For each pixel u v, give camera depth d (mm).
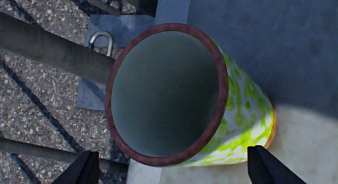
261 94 262
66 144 1288
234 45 294
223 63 227
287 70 280
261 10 291
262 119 258
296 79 277
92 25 1296
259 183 160
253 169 171
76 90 1301
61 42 841
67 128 1294
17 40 782
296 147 271
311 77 274
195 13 308
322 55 273
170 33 241
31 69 1370
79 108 1281
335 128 265
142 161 234
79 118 1284
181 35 240
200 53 252
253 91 250
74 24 1336
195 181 291
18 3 1424
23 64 1384
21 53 804
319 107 270
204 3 306
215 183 286
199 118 285
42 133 1323
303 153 269
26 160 1330
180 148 260
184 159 227
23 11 1412
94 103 1258
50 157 861
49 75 1343
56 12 1366
